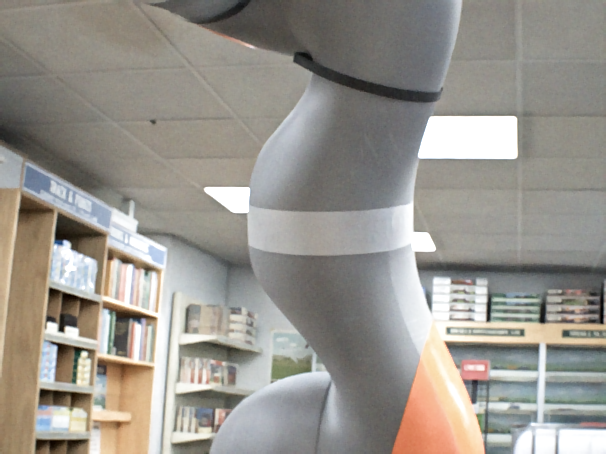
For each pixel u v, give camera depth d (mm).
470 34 2887
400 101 660
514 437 5501
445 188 4858
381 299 694
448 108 3604
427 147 4144
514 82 3271
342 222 679
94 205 4228
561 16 2694
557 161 4215
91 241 4400
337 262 683
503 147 4061
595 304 6789
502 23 2784
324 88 667
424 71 659
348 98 656
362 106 656
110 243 4739
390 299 697
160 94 3650
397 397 691
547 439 5335
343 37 650
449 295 7067
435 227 5854
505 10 2691
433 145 4107
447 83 3332
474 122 3749
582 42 2867
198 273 7176
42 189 3744
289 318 718
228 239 6715
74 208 4031
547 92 3343
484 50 3005
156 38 3080
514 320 6909
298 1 660
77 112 3937
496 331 6857
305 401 735
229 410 6938
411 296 715
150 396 5310
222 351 7538
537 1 2611
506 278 7348
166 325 6525
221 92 3591
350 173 672
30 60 3325
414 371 698
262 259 712
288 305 708
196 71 3368
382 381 690
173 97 3679
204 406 7103
